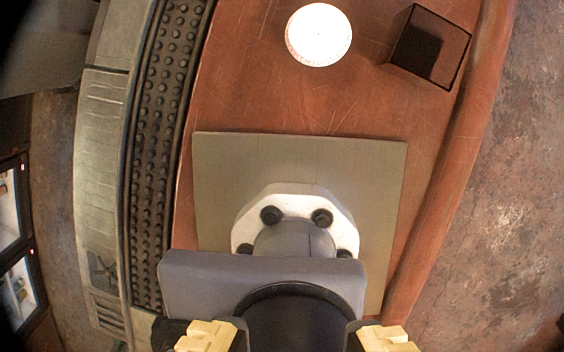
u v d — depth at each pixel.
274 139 0.390
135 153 0.400
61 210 1.396
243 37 0.360
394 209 0.438
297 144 0.396
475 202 1.690
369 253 0.453
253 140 0.387
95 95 0.577
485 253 1.809
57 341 1.559
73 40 0.751
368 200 0.429
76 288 1.557
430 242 0.451
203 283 0.233
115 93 0.586
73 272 1.521
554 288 2.039
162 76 0.369
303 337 0.193
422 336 1.954
